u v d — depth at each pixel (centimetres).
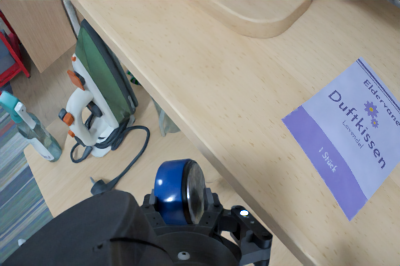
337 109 15.7
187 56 18.7
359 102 15.8
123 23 20.4
